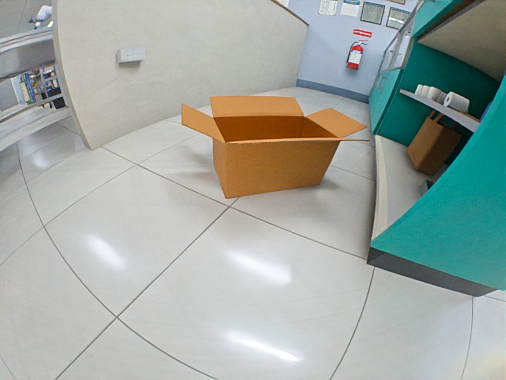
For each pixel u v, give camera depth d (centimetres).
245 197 52.8
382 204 41.5
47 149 66.9
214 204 49.7
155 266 33.9
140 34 51.3
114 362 15.3
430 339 19.9
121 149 68.6
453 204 19.2
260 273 35.6
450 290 29.4
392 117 73.1
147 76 70.7
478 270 21.6
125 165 59.9
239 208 49.4
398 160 62.9
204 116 45.4
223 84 122.3
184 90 96.5
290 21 134.8
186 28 66.6
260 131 58.9
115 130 73.4
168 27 58.7
